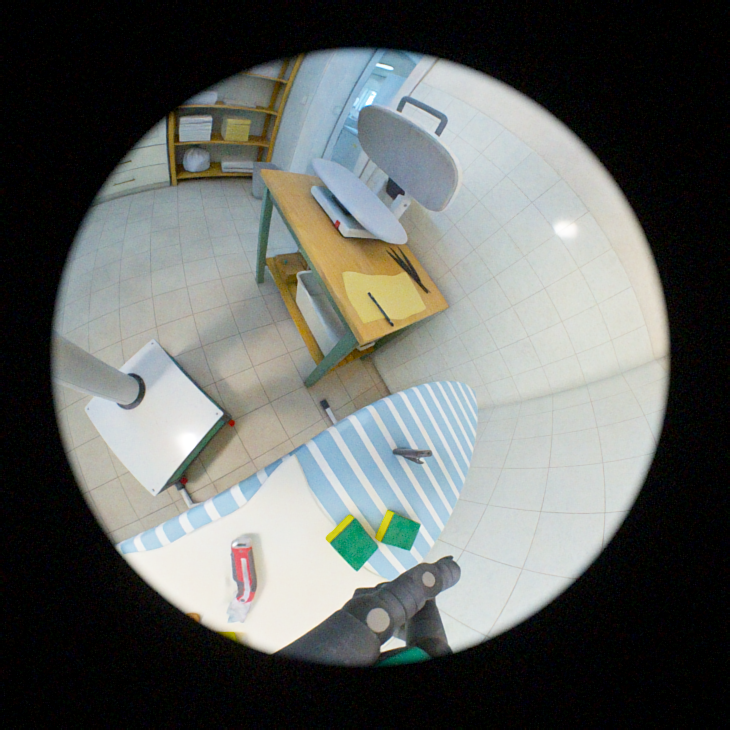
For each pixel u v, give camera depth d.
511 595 0.144
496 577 0.197
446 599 0.204
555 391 0.596
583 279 0.403
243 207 1.437
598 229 0.296
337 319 1.214
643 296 0.242
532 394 0.682
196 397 0.623
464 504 0.439
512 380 0.743
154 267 0.876
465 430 0.471
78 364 0.204
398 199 0.657
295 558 0.194
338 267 0.570
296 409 1.095
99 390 0.291
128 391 0.425
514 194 0.458
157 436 0.491
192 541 0.142
